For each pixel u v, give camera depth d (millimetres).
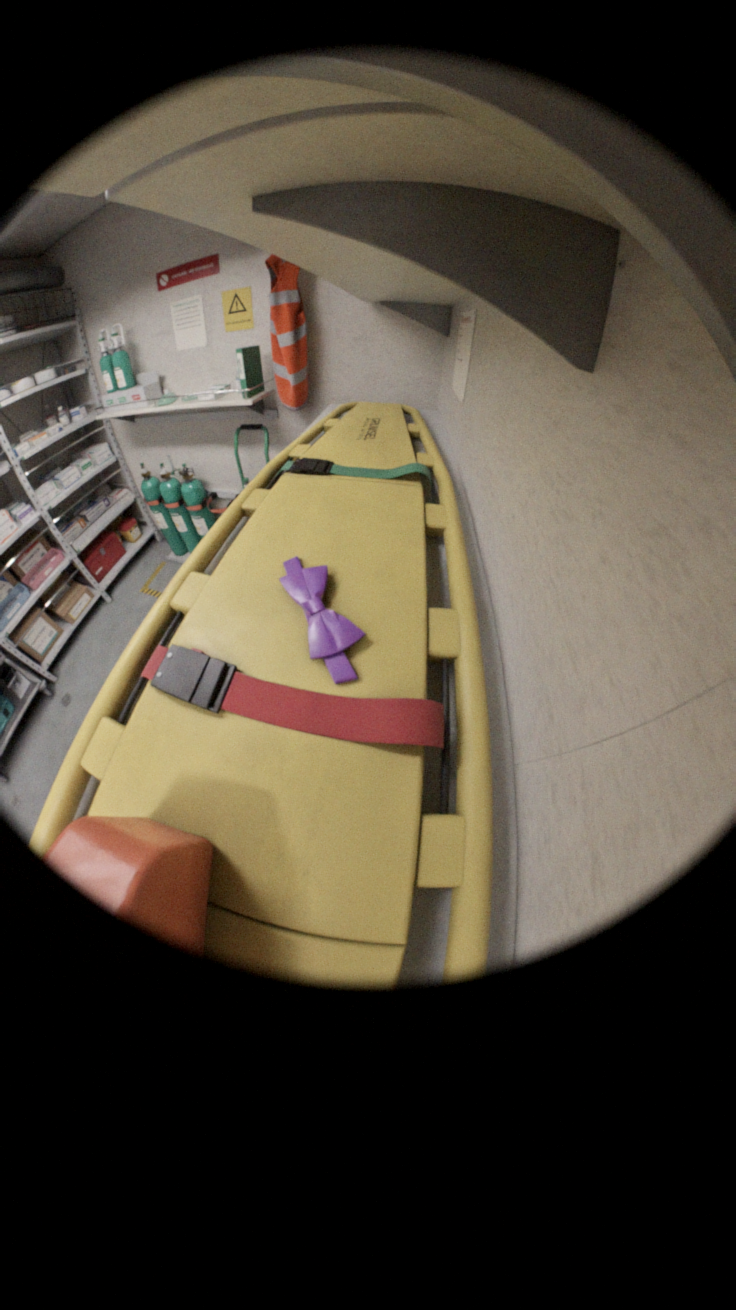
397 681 240
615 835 63
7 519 776
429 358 1073
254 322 1033
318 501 474
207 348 1113
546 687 192
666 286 78
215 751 172
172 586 315
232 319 1021
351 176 102
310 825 135
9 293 504
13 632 786
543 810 129
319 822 138
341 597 319
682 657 78
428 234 130
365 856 117
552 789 133
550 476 242
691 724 60
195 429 1407
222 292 939
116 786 121
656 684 89
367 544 393
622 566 137
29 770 494
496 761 203
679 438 94
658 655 94
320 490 502
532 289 141
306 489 504
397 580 342
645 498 122
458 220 120
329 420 841
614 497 150
